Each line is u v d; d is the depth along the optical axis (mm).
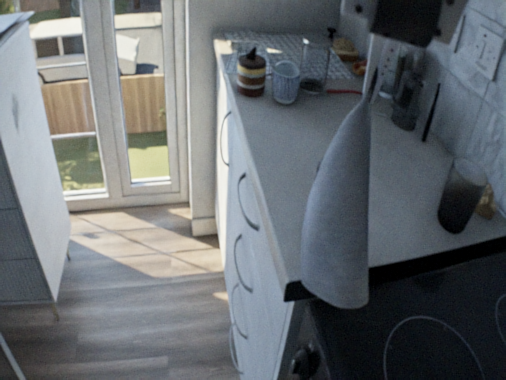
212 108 1535
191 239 1855
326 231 405
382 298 520
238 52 1178
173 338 1440
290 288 524
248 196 880
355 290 391
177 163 1925
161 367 1342
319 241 419
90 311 1486
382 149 807
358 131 353
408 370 432
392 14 210
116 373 1299
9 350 1279
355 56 1207
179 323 1494
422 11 201
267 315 730
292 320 570
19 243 1137
